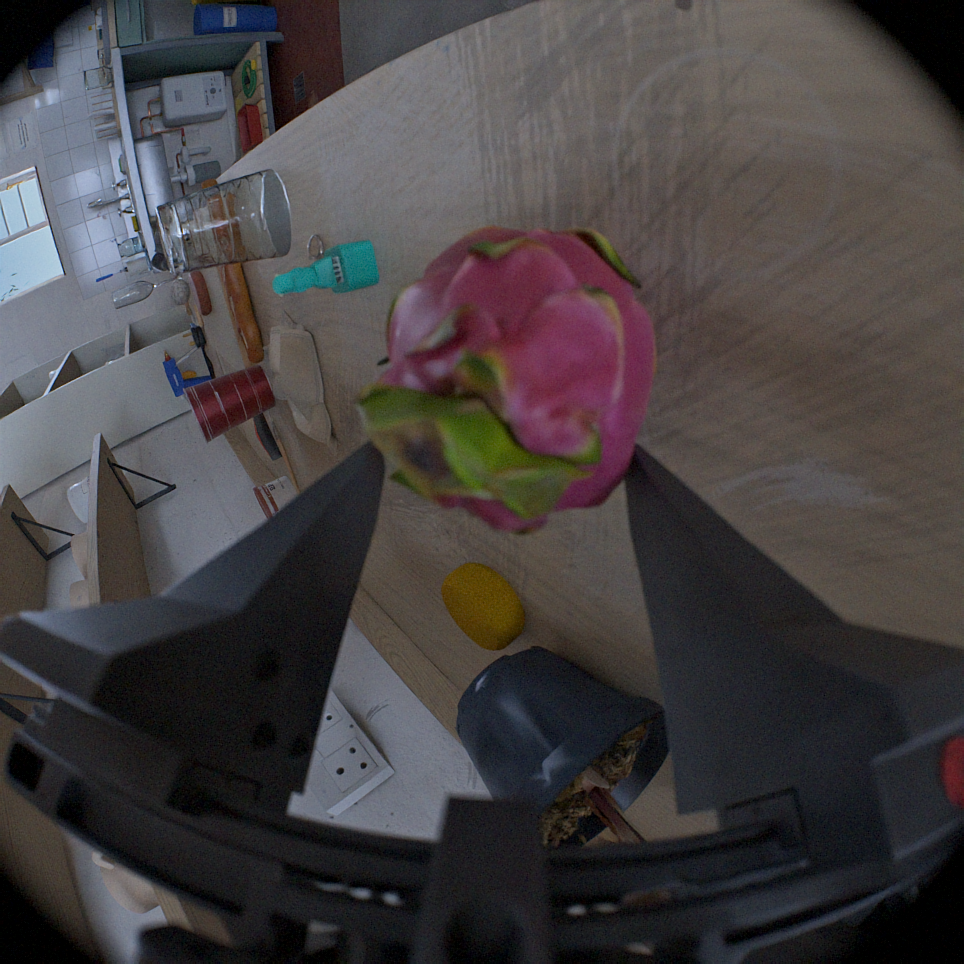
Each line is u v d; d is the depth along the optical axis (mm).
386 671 582
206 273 573
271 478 919
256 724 55
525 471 59
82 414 1015
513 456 62
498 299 70
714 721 55
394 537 413
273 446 710
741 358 103
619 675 223
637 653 201
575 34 81
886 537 85
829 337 80
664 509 75
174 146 1632
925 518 73
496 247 70
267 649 58
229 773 52
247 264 409
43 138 1063
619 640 209
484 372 58
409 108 142
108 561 520
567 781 148
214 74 1399
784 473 106
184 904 182
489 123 121
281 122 1696
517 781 169
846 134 52
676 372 122
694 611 64
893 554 84
